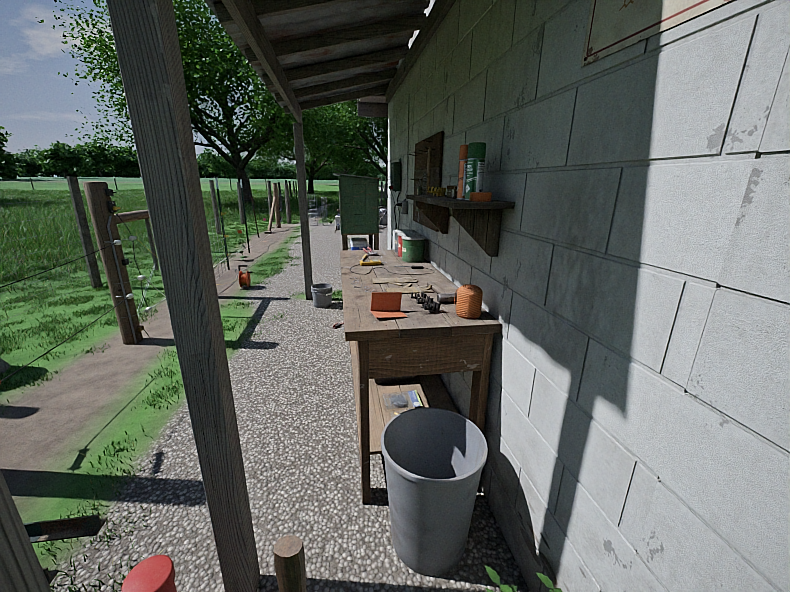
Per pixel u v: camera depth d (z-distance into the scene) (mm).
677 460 651
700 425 607
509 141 1229
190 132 807
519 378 1227
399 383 2119
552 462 1050
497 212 1294
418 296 1565
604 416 831
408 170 2947
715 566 591
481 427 1515
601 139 805
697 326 605
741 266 535
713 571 595
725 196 554
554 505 1048
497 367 1398
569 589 991
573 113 899
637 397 736
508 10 1200
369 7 1939
